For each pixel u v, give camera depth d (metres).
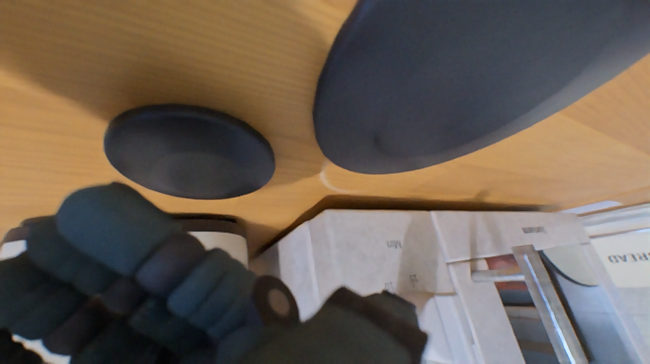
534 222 0.258
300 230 0.179
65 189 0.106
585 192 0.263
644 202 0.415
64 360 0.110
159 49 0.052
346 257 0.137
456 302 0.116
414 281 0.153
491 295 0.181
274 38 0.053
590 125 0.112
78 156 0.084
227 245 0.161
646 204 0.418
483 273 0.170
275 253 0.247
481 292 0.177
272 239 0.293
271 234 0.262
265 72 0.061
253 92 0.067
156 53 0.052
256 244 0.313
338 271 0.132
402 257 0.156
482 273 0.171
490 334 0.165
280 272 0.230
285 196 0.151
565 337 0.131
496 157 0.134
